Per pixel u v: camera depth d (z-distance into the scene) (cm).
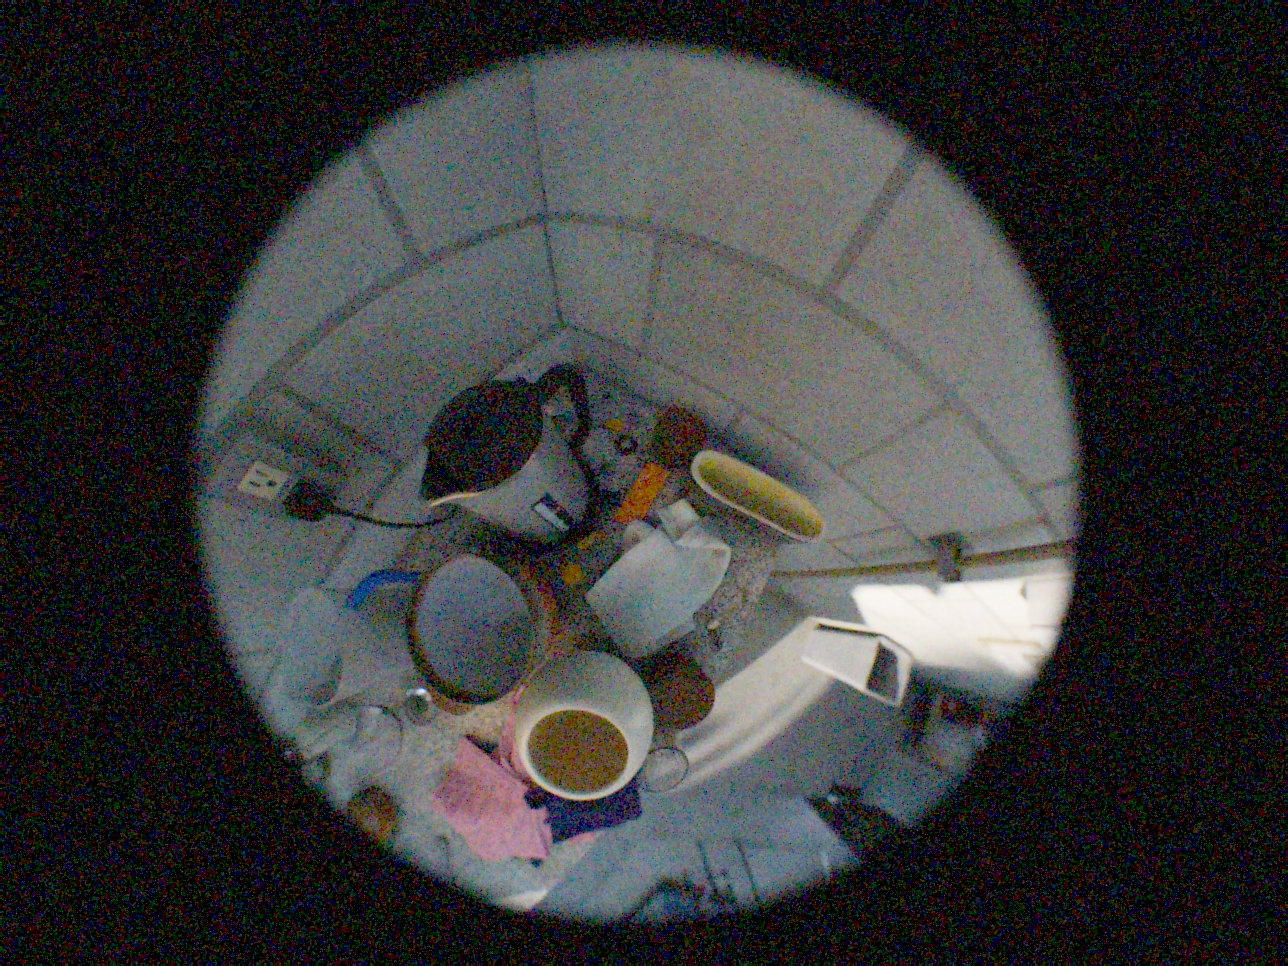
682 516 36.7
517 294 28.2
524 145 12.7
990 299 6.5
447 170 10.2
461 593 25.9
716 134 9.0
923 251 8.0
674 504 37.6
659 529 34.2
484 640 25.8
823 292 16.0
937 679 70.7
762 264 17.3
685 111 8.1
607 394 46.0
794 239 13.7
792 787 68.2
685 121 8.8
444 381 26.8
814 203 10.3
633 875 44.5
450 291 19.8
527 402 17.7
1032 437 8.5
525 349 37.1
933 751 54.1
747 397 32.7
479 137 9.5
